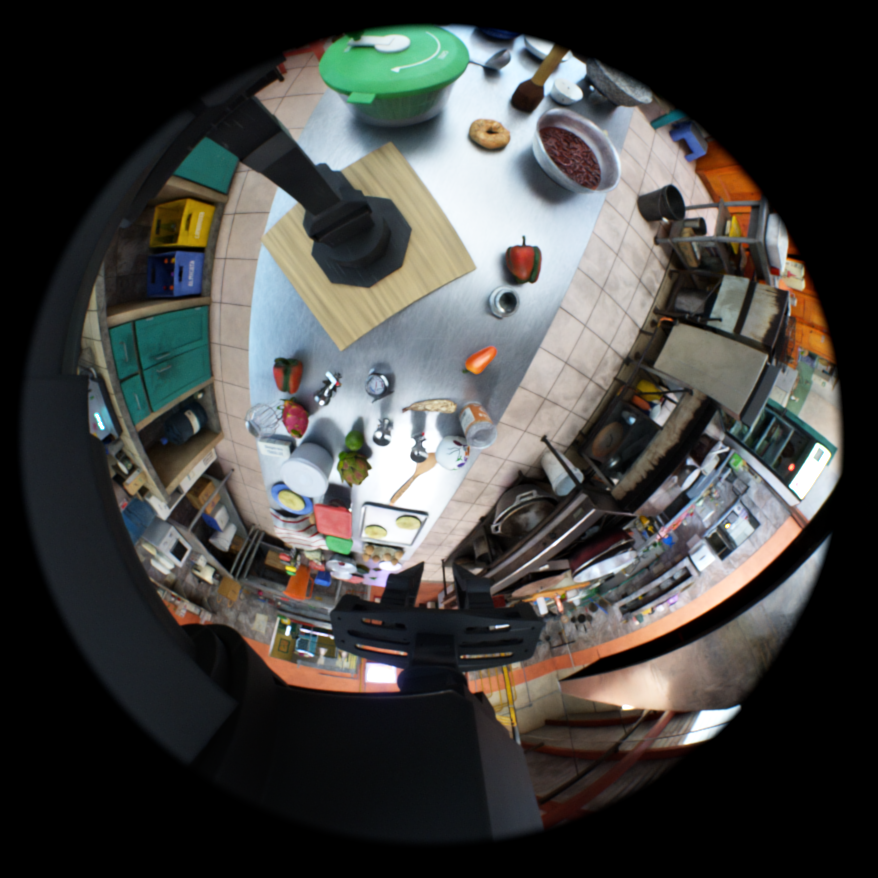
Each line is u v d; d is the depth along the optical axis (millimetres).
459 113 142
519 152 200
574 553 1290
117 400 412
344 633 109
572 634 2510
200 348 984
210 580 1433
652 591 1560
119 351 360
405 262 358
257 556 2662
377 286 384
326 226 200
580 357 1356
